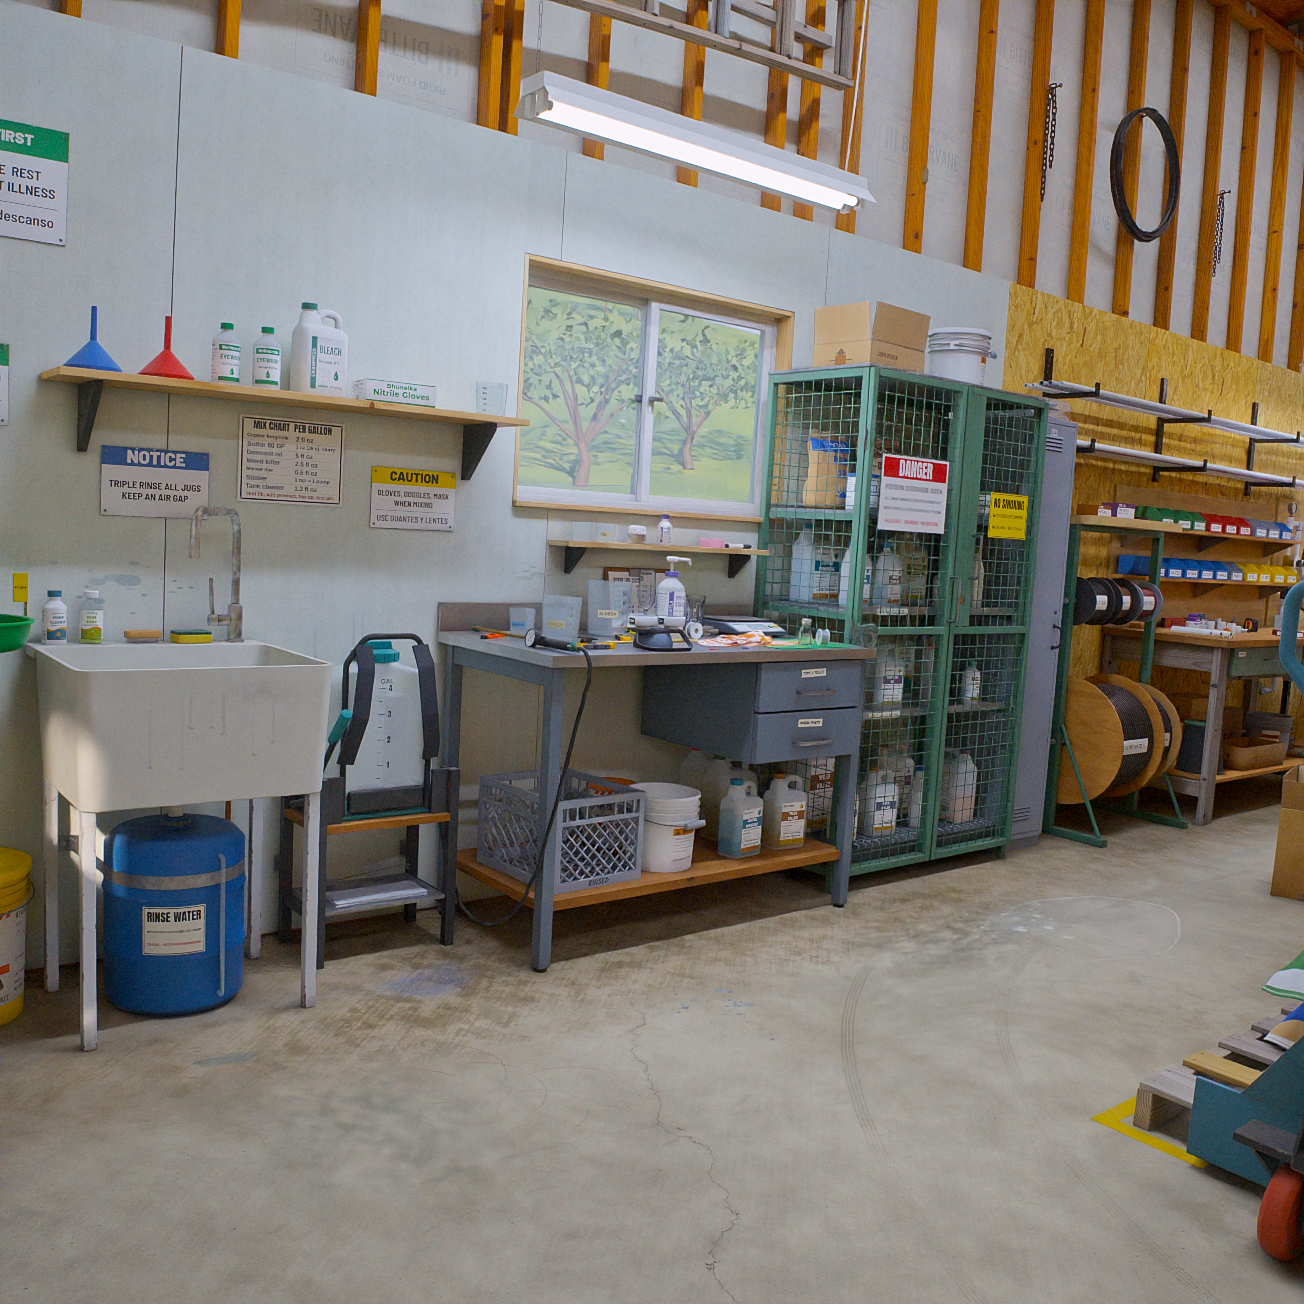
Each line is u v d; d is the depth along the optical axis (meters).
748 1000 3.234
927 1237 2.148
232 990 2.993
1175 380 6.251
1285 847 4.487
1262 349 6.948
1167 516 6.005
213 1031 2.828
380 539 3.569
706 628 4.172
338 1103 2.521
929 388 4.545
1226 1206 2.289
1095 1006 3.314
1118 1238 2.167
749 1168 2.361
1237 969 3.670
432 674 3.367
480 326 3.692
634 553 4.163
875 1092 2.724
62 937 3.128
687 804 3.704
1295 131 6.996
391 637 3.314
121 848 2.847
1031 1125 2.597
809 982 3.391
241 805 3.395
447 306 3.615
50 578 3.014
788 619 4.638
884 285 4.787
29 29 2.827
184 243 3.119
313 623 3.468
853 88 4.609
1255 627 6.359
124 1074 2.577
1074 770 5.337
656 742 4.322
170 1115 2.417
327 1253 1.995
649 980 3.338
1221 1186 2.365
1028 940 3.858
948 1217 2.217
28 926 3.071
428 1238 2.059
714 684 3.881
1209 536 6.487
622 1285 1.962
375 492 3.536
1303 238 7.121
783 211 4.527
